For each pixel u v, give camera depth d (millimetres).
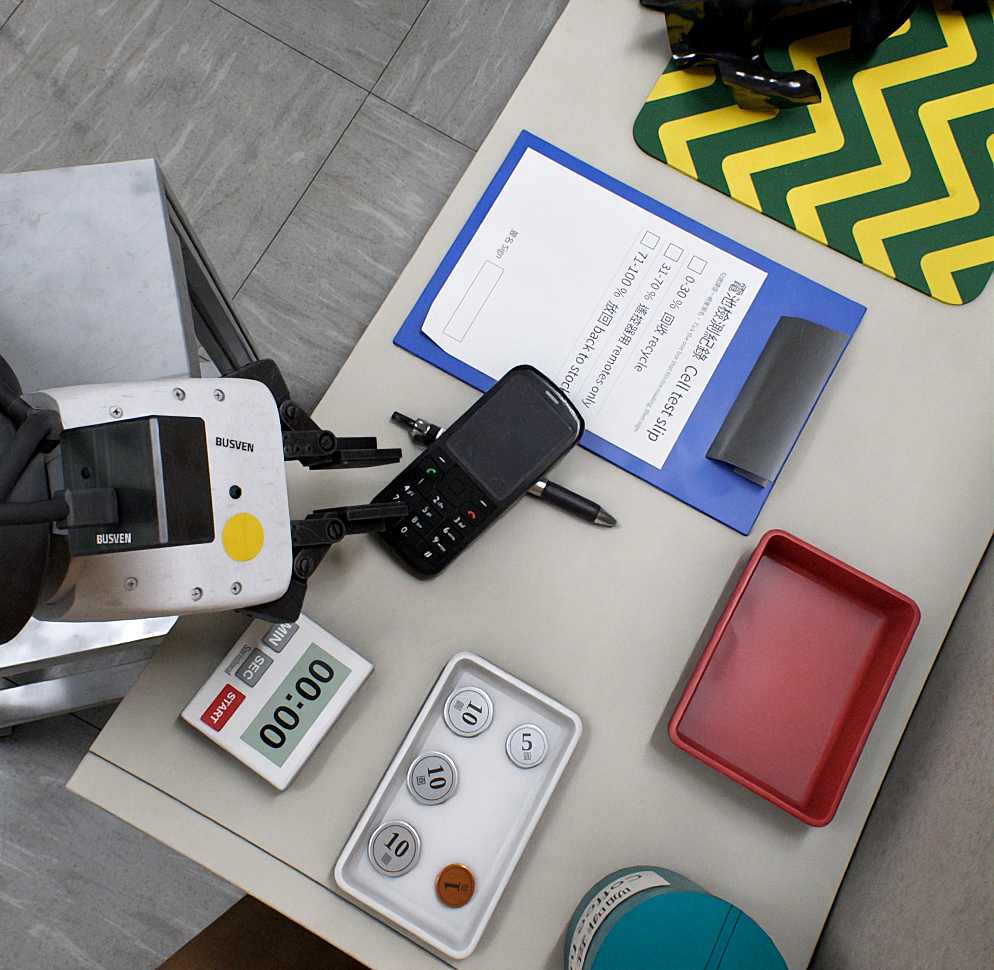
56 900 1211
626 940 445
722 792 555
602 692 564
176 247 841
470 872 534
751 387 602
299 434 477
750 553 586
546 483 579
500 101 1482
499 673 549
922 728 555
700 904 450
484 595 573
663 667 569
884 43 665
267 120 1455
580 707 561
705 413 602
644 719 562
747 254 627
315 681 538
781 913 543
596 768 554
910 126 652
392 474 586
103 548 335
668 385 604
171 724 549
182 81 1461
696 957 445
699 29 630
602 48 658
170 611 421
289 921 889
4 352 778
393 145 1457
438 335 603
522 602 573
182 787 542
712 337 612
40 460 359
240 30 1484
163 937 1206
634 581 579
